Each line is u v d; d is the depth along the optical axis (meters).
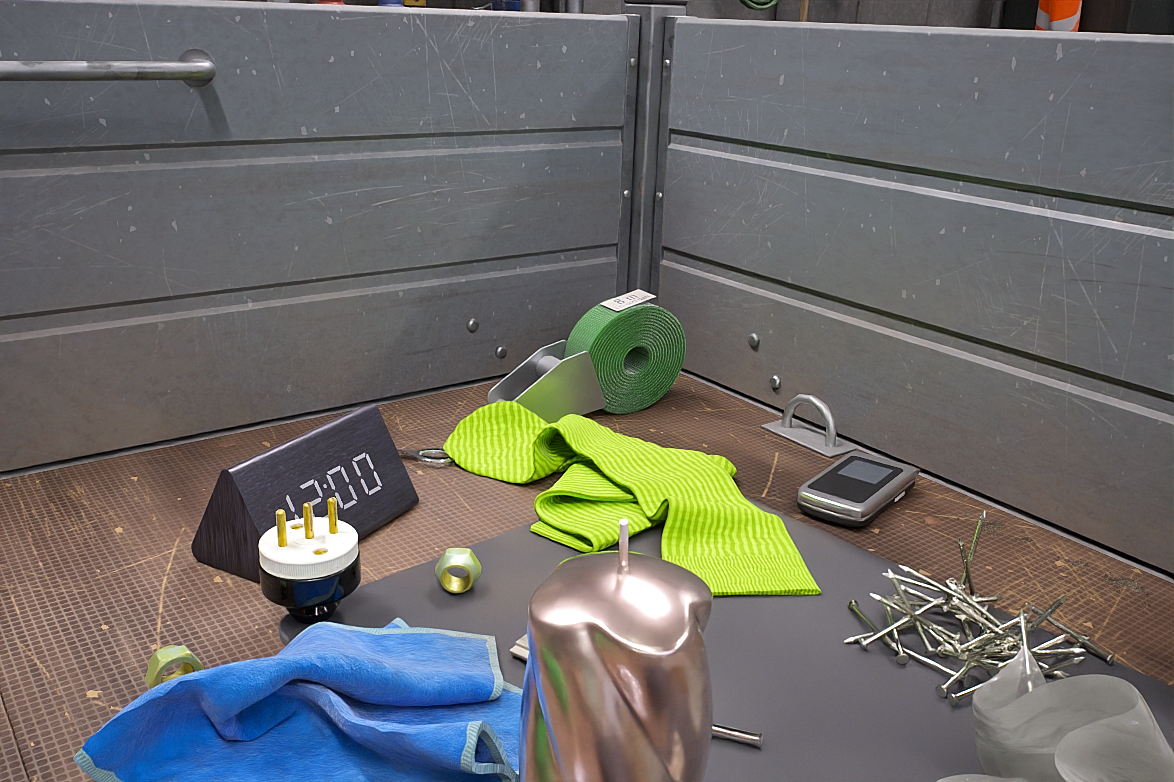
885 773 0.467
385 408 0.884
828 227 0.829
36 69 0.638
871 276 0.803
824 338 0.852
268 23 0.752
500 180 0.905
